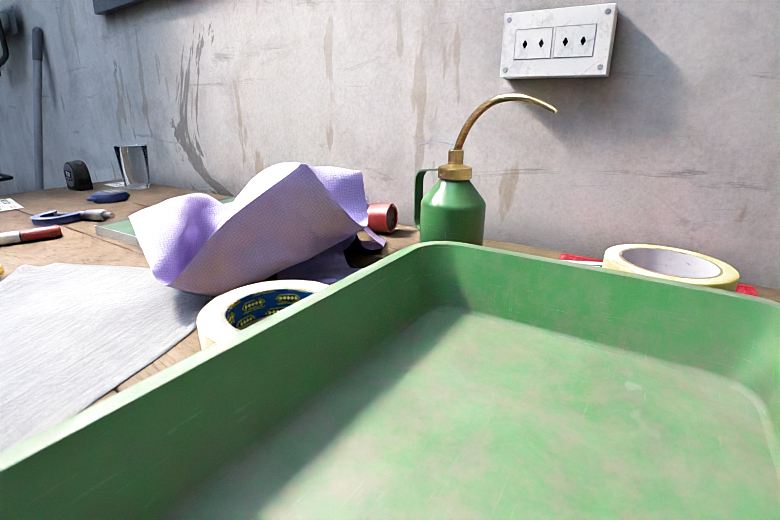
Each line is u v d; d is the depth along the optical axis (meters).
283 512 0.178
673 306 0.279
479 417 0.237
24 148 1.528
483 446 0.216
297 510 0.179
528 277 0.330
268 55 0.738
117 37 0.982
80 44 1.089
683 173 0.457
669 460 0.205
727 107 0.419
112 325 0.336
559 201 0.540
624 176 0.491
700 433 0.222
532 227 0.569
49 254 0.510
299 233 0.383
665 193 0.472
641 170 0.479
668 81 0.441
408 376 0.274
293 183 0.361
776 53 0.386
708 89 0.424
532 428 0.228
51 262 0.482
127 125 1.066
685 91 0.435
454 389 0.261
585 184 0.517
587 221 0.528
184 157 0.965
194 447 0.185
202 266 0.357
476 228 0.471
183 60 0.870
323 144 0.727
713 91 0.422
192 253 0.410
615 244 0.517
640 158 0.476
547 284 0.323
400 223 0.686
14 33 1.254
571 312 0.316
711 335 0.269
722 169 0.436
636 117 0.467
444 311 0.365
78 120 1.214
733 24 0.397
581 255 0.520
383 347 0.308
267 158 0.813
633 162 0.481
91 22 1.029
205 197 0.438
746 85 0.406
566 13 0.446
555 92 0.505
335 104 0.689
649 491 0.188
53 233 0.570
